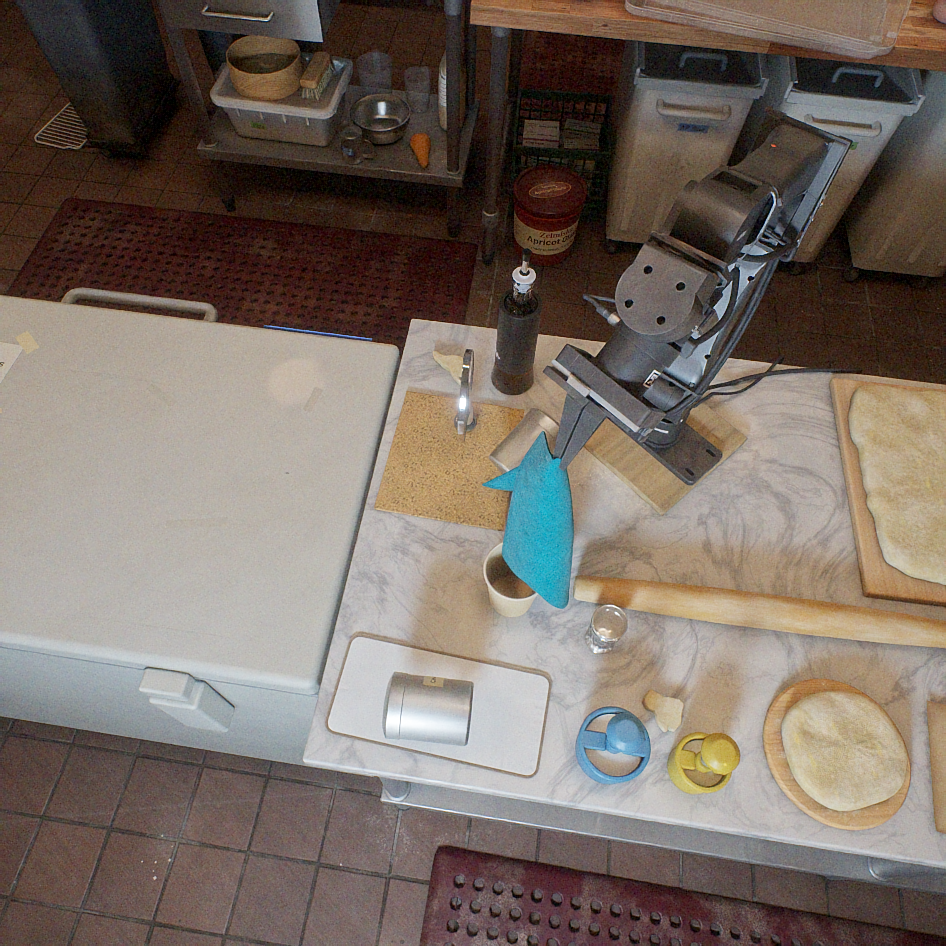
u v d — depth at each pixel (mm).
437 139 2433
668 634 938
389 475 1044
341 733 867
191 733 1471
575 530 1010
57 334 1216
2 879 1566
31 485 1071
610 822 1416
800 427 1104
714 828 827
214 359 1195
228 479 1082
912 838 823
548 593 847
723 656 924
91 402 1147
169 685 945
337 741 864
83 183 2694
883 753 832
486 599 957
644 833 1407
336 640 926
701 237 602
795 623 909
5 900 1547
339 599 1013
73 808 1638
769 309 2437
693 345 643
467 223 2623
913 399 1086
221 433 1122
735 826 826
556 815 1420
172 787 1664
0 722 1729
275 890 1565
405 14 3308
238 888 1567
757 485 1052
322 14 1935
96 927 1525
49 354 1194
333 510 1059
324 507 1061
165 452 1103
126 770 1681
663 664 918
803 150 700
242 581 1001
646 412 625
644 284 558
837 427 1098
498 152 2131
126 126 2608
